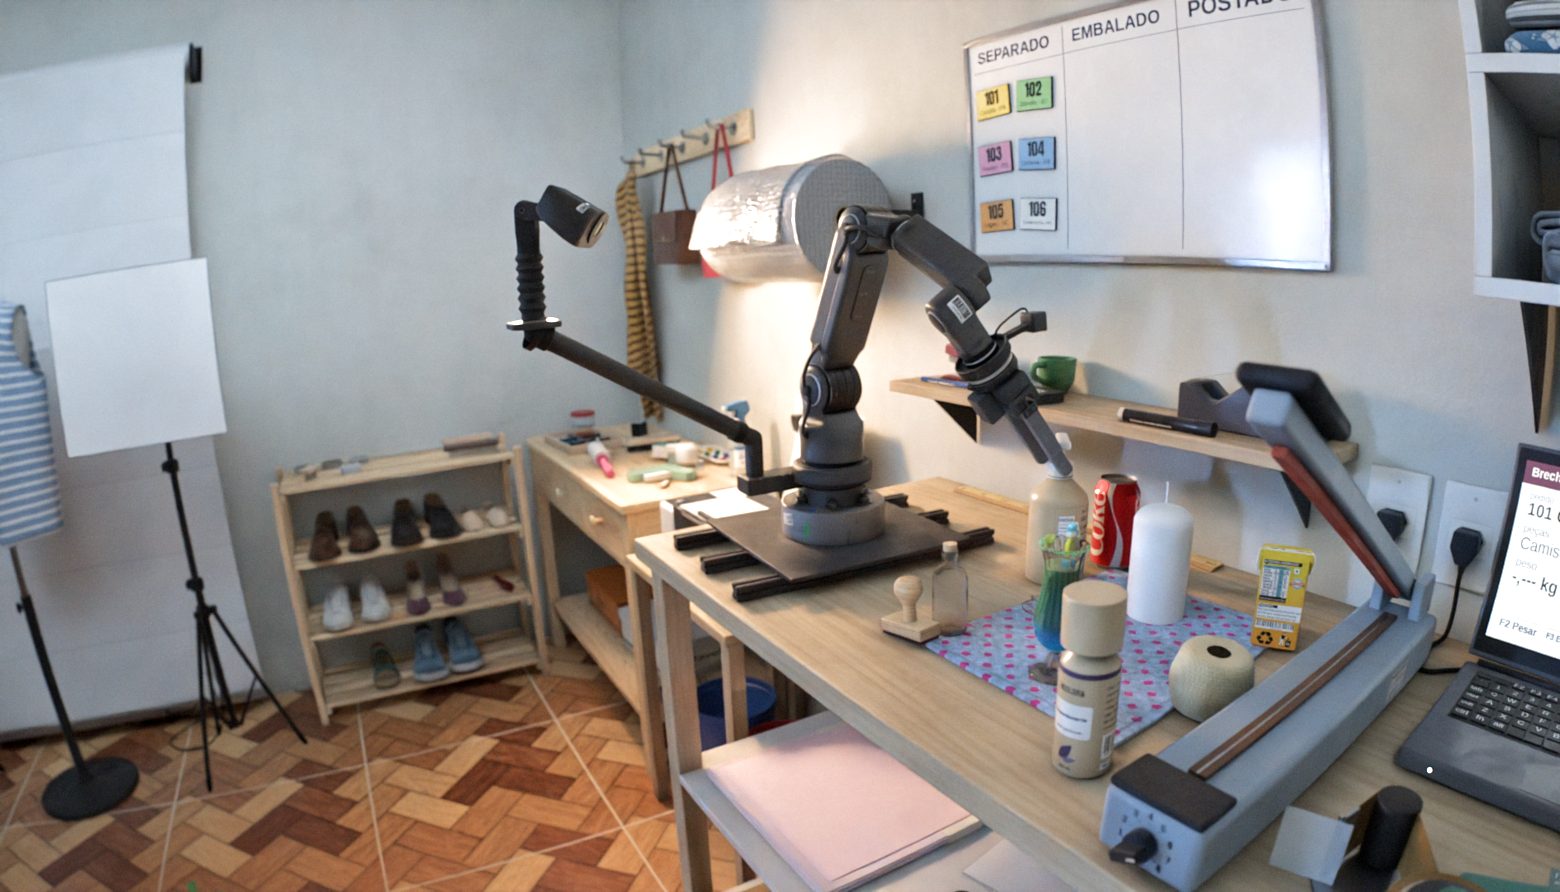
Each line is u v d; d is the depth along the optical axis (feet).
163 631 7.031
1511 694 1.822
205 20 6.481
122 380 5.154
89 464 6.434
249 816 5.957
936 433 5.037
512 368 8.859
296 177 7.330
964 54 4.172
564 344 3.132
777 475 3.726
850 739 4.503
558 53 8.381
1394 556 1.992
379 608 7.689
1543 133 1.734
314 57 7.140
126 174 6.147
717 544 3.989
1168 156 3.224
